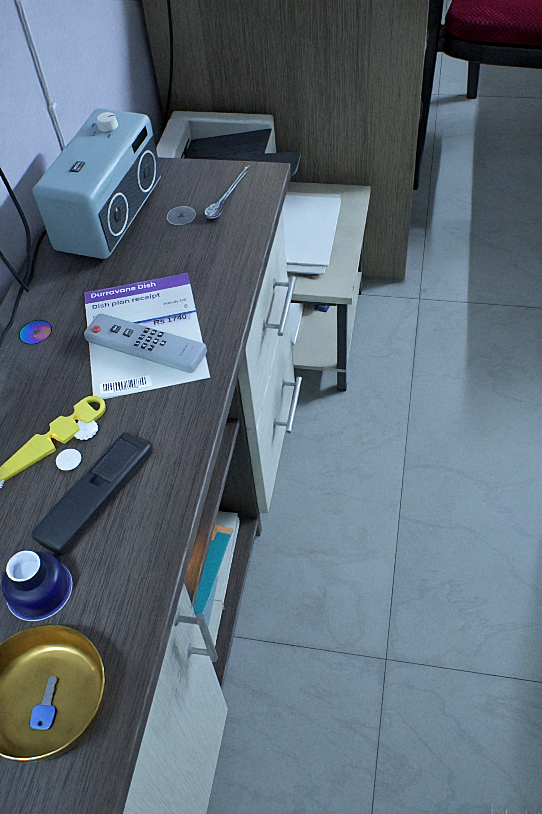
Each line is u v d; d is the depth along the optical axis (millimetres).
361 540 1549
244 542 1482
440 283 1966
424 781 1277
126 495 914
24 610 812
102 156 1122
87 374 1032
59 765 737
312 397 1774
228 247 1165
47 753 742
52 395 1014
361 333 1882
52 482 932
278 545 1555
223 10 1523
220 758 1320
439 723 1330
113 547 874
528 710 1333
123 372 1028
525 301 1909
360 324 1900
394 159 1713
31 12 1159
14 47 1122
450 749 1304
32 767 738
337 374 1738
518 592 1461
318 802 1269
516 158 2251
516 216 2099
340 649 1419
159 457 943
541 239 2038
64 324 1091
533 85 2469
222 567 1414
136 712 762
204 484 917
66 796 721
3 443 972
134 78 1583
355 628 1441
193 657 1015
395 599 1470
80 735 724
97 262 1165
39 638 797
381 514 1581
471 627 1427
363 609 1462
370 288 1973
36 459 946
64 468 938
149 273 1142
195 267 1143
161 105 1757
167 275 1137
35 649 803
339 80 1593
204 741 1135
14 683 786
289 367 1601
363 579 1498
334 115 1656
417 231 2090
